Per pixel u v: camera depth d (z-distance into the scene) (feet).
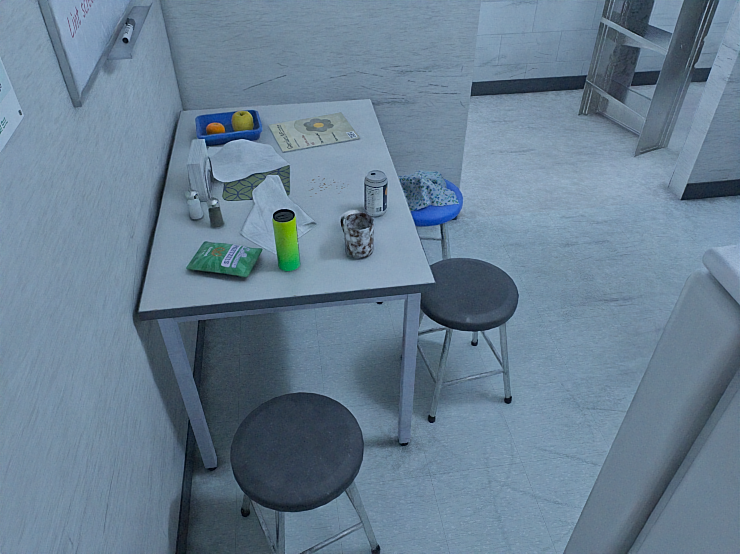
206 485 6.190
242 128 6.773
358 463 4.728
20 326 2.860
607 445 6.558
